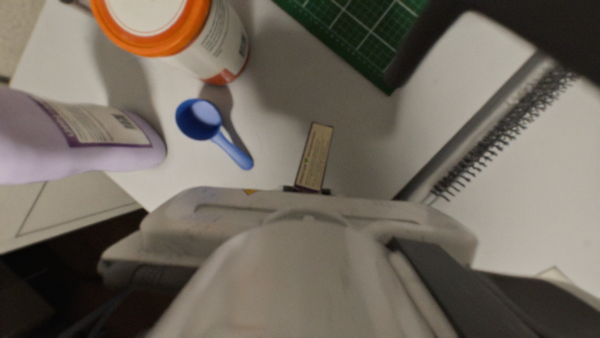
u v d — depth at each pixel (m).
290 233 0.053
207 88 0.314
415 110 0.277
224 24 0.216
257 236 0.055
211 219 0.108
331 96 0.290
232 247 0.055
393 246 0.060
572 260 0.273
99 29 0.327
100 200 0.789
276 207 0.130
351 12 0.270
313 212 0.099
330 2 0.272
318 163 0.196
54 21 0.336
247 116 0.311
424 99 0.274
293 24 0.285
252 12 0.291
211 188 0.156
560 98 0.252
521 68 0.285
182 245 0.097
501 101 0.270
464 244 0.092
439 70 0.267
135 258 0.093
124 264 0.087
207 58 0.227
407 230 0.093
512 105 0.260
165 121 0.331
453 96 0.269
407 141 0.283
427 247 0.057
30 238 0.643
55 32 0.338
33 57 0.350
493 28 0.253
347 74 0.283
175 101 0.324
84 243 1.626
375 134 0.288
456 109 0.270
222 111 0.315
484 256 0.288
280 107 0.302
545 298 0.051
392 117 0.282
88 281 1.670
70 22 0.332
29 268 1.747
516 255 0.282
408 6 0.260
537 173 0.266
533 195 0.270
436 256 0.052
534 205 0.271
